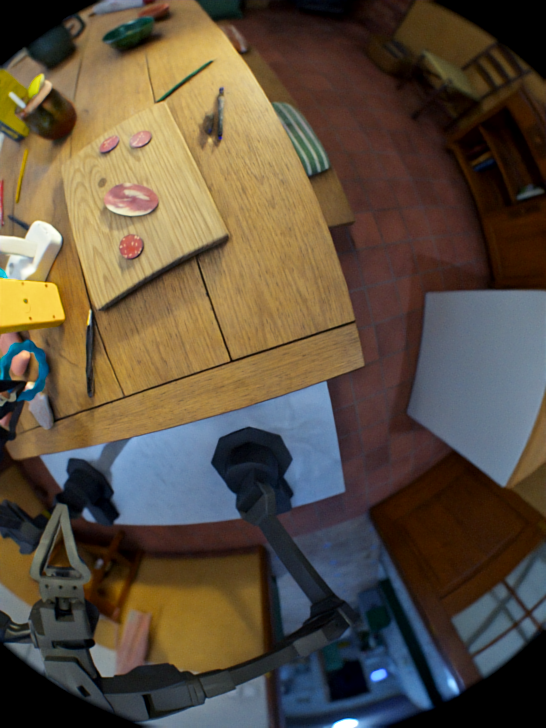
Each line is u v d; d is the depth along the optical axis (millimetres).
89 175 194
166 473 537
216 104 197
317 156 442
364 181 895
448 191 901
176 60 154
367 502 1336
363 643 1885
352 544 1470
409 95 705
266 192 239
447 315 878
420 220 947
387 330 1069
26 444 295
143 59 140
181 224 226
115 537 1217
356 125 803
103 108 171
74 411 285
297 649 111
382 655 1405
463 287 1041
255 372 287
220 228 231
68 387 276
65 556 1061
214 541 1347
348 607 174
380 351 1090
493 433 558
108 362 273
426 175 880
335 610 172
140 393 286
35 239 194
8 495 856
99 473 524
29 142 154
